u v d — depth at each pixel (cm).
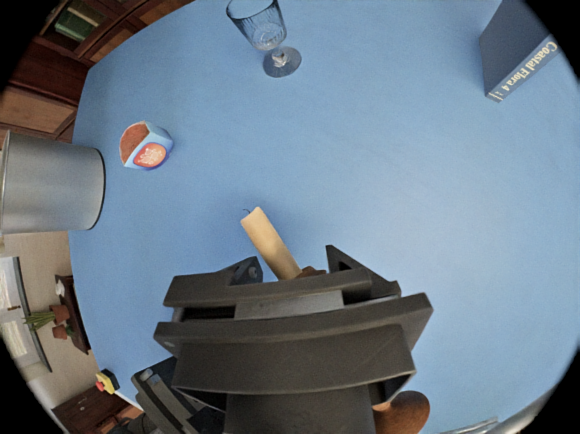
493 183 29.4
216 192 40.6
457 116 30.7
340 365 5.9
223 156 40.3
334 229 35.9
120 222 47.6
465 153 30.6
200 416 11.0
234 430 5.0
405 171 33.2
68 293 111.6
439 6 29.4
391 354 5.8
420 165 32.6
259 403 5.5
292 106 37.3
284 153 37.7
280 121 37.8
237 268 12.5
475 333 29.8
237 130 39.6
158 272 44.5
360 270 8.4
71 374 103.0
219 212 40.5
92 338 55.2
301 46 36.7
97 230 50.6
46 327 97.4
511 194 28.4
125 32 64.7
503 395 26.3
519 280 27.7
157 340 7.3
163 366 14.2
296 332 6.7
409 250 33.2
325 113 36.0
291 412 5.1
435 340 31.8
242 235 39.5
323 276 8.5
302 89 36.8
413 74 32.2
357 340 6.4
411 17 31.4
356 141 34.9
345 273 8.4
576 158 22.4
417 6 30.8
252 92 39.0
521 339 26.6
